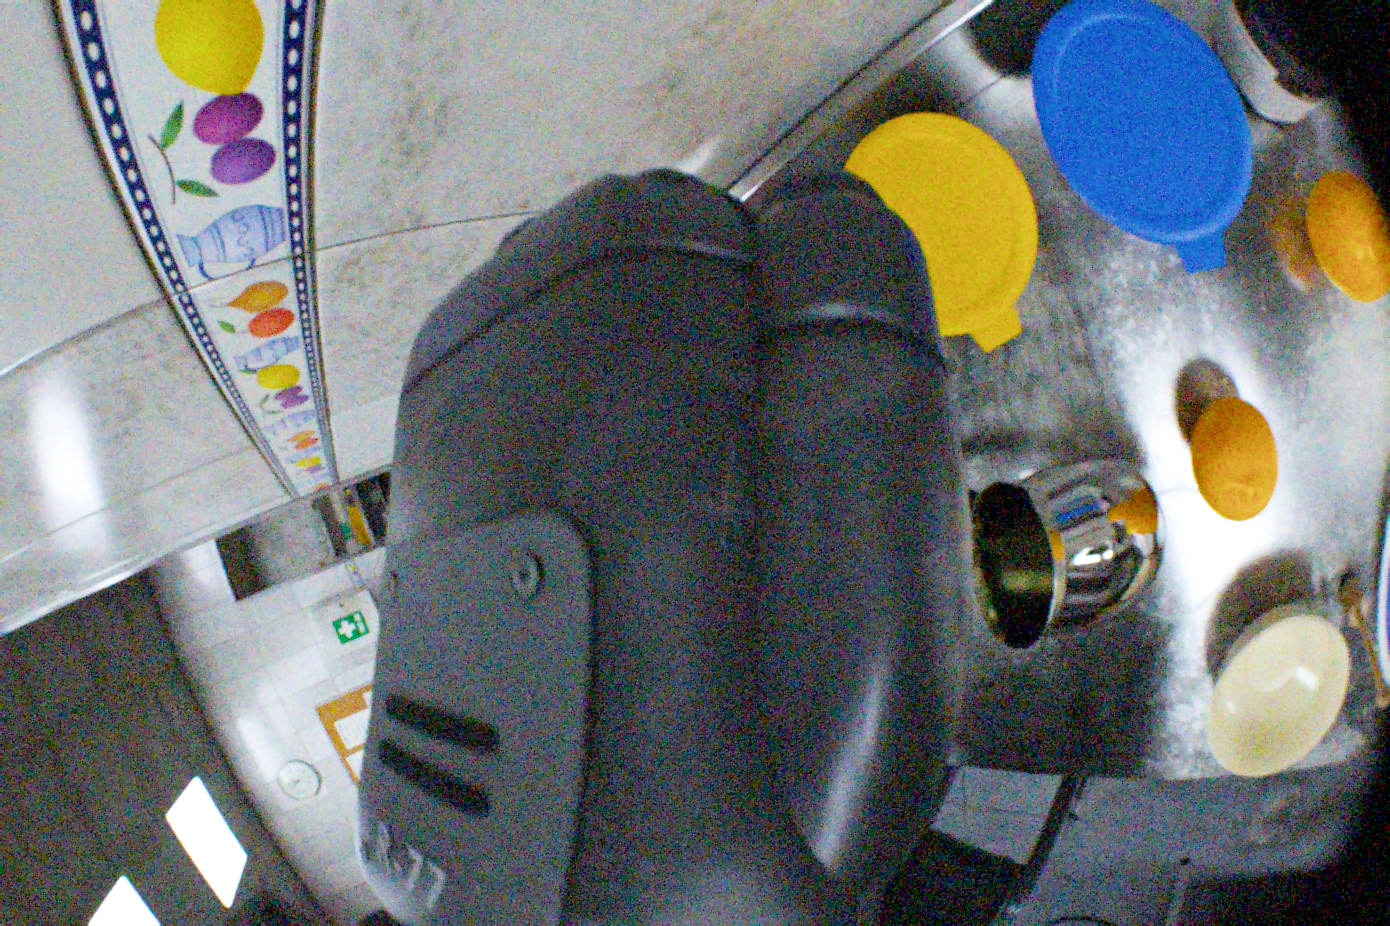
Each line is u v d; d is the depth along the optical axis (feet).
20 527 0.803
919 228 0.666
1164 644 0.510
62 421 0.615
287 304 0.760
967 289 0.635
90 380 0.585
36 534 0.901
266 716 9.127
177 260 0.501
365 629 10.051
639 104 0.620
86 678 4.670
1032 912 2.612
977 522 0.766
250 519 2.134
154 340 0.618
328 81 0.379
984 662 0.994
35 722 3.098
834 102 0.632
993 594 0.740
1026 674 0.877
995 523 0.757
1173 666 0.481
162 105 0.283
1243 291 0.230
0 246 0.259
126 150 0.299
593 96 0.574
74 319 0.448
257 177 0.458
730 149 0.824
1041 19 0.309
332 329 0.931
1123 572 0.448
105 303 0.470
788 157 0.766
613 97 0.588
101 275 0.423
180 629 8.669
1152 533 0.427
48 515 0.866
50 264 0.342
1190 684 0.430
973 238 0.587
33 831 2.161
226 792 7.593
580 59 0.491
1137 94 0.213
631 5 0.413
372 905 8.917
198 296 0.598
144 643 7.143
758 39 0.510
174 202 0.410
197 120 0.329
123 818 3.905
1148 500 0.443
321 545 22.131
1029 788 2.883
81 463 0.783
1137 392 0.521
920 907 1.376
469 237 0.839
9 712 2.696
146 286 0.501
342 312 0.887
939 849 1.785
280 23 0.278
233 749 8.607
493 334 0.171
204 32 0.239
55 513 0.885
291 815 8.782
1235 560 0.336
